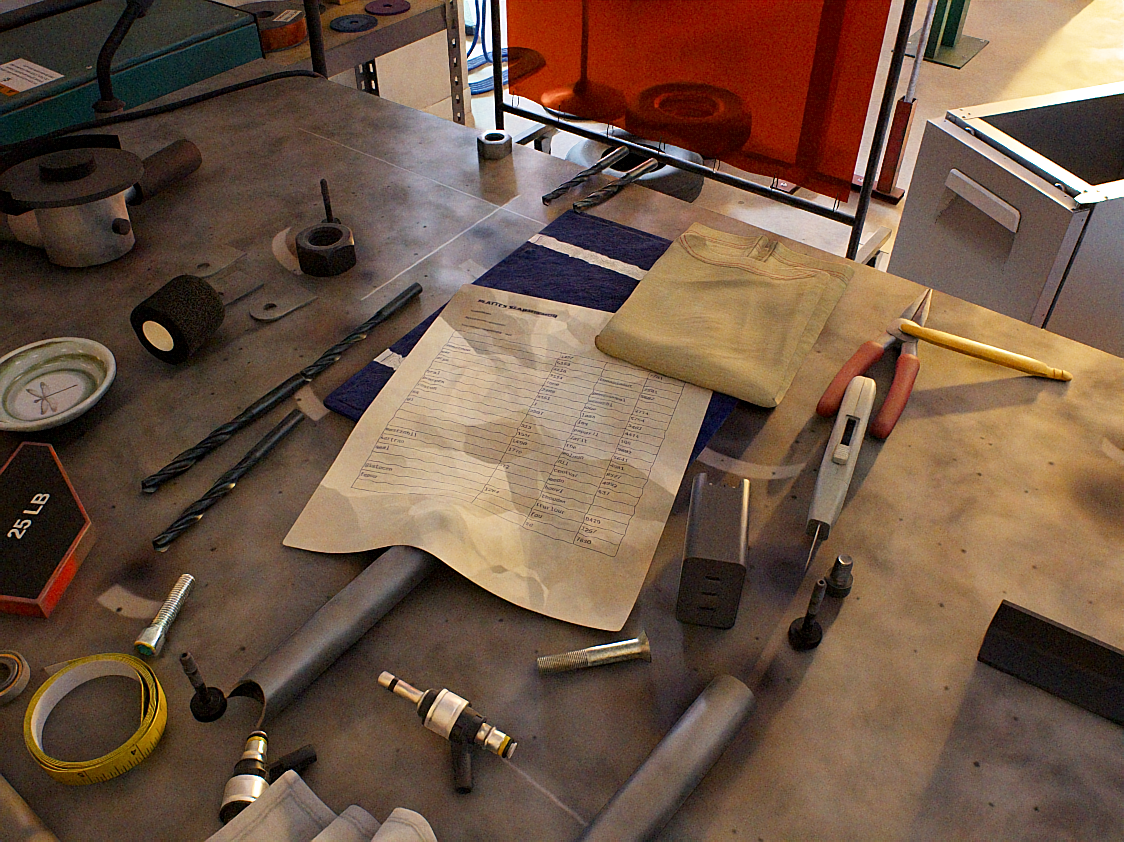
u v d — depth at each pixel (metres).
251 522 0.550
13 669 0.464
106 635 0.489
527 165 0.894
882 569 0.525
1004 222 1.689
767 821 0.416
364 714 0.456
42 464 0.565
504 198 0.845
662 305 0.693
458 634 0.492
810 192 2.714
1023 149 1.700
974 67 3.482
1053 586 0.515
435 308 0.715
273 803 0.406
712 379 0.626
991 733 0.448
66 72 1.109
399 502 0.551
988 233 1.761
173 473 0.573
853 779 0.431
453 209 0.830
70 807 0.417
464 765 0.424
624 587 0.515
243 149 0.921
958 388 0.646
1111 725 0.450
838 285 0.728
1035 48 3.655
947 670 0.475
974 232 1.788
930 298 0.714
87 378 0.636
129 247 0.771
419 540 0.507
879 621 0.498
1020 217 1.658
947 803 0.421
